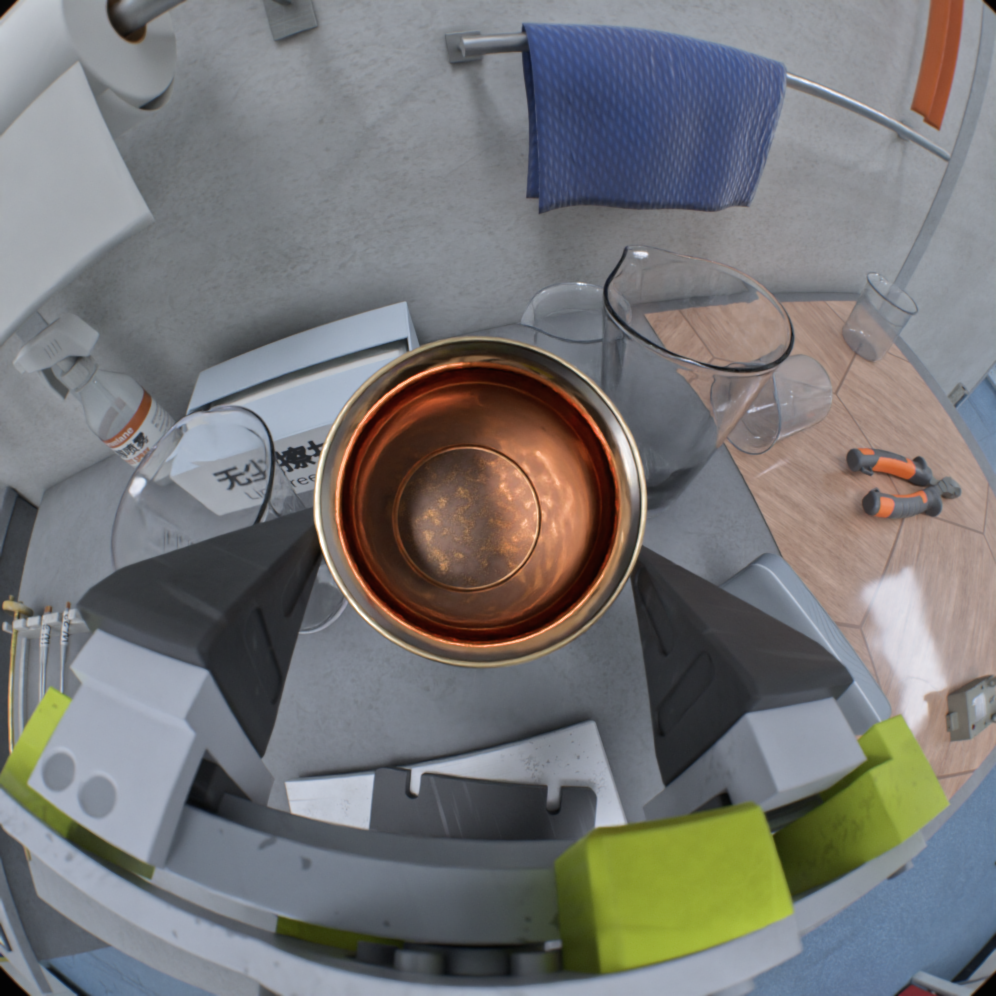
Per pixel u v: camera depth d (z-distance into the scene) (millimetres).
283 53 142
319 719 238
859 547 256
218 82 141
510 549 165
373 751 227
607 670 242
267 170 215
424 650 83
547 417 111
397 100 199
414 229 296
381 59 168
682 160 204
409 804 189
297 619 76
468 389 107
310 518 88
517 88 206
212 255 255
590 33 133
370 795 198
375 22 142
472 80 196
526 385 103
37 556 323
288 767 221
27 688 235
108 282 226
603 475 102
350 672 253
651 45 137
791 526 273
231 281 283
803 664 55
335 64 162
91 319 244
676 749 65
